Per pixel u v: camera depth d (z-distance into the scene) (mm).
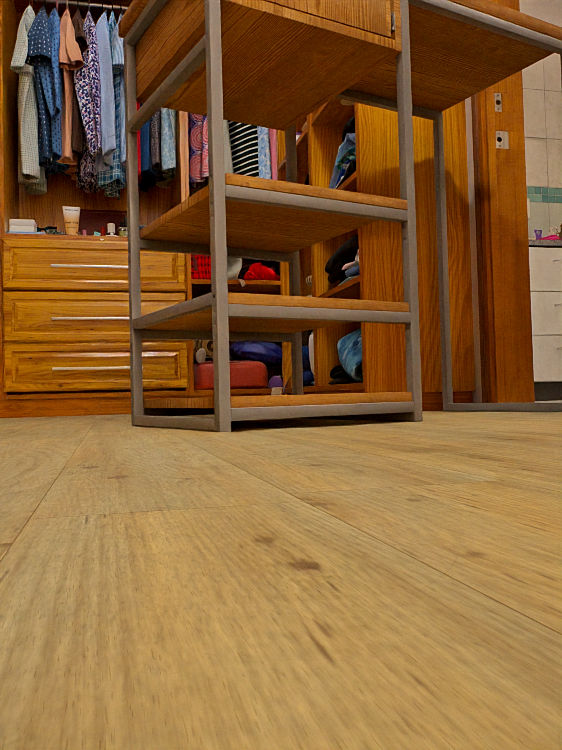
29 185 3375
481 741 123
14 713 139
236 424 1604
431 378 2316
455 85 2021
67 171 3439
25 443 1073
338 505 390
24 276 3030
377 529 318
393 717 133
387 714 134
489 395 2269
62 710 140
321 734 127
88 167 3217
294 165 1918
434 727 129
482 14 1632
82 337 3076
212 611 202
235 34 1410
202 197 1368
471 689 145
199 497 436
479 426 1217
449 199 2356
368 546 283
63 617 200
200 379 3260
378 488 455
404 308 1482
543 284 3676
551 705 136
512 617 190
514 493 417
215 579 238
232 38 1426
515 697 140
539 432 1002
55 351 3051
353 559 261
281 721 133
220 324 1257
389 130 2313
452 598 209
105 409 3128
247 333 1823
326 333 2795
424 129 2343
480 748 121
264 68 1560
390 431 1134
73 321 3070
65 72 3174
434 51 1816
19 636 185
